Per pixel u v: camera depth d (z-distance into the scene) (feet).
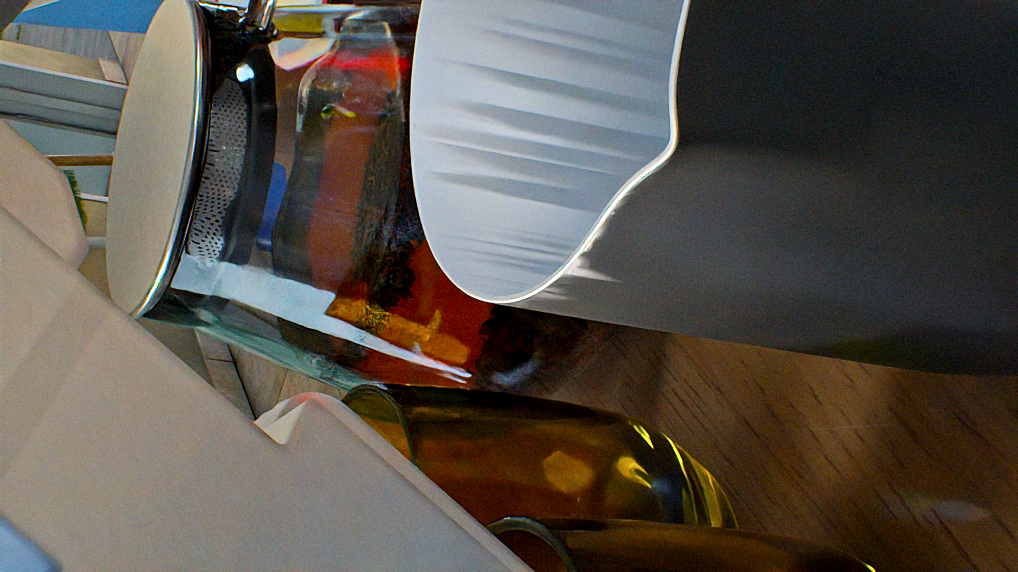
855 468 1.109
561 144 0.950
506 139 0.933
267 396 10.437
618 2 0.965
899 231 0.740
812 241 0.731
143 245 1.286
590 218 0.935
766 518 1.191
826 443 1.141
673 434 1.321
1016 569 0.961
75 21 3.954
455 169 0.908
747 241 0.722
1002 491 0.981
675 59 0.651
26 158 0.221
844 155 0.702
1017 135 0.736
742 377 1.245
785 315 0.779
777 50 0.675
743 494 1.222
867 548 1.085
